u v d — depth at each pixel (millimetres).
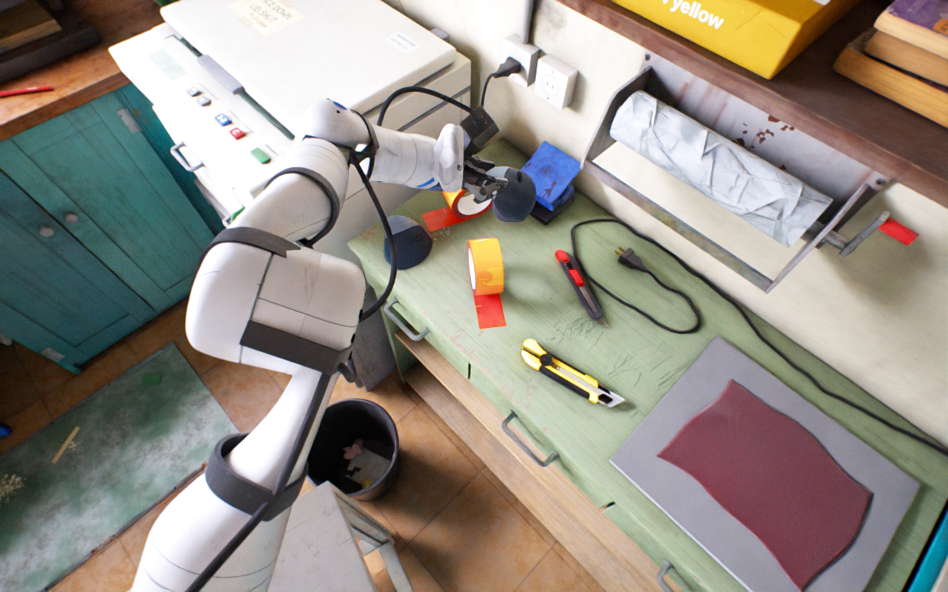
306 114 559
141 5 1325
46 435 1587
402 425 1618
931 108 420
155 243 1571
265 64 950
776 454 784
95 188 1335
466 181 747
